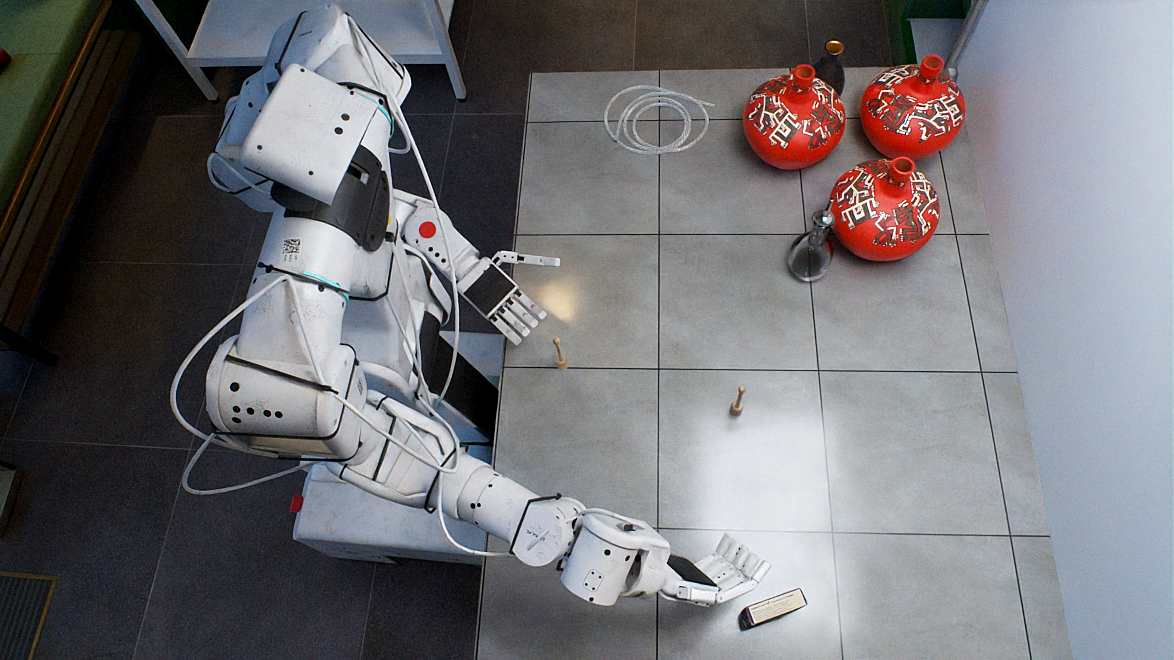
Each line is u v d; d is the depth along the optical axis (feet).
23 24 7.749
